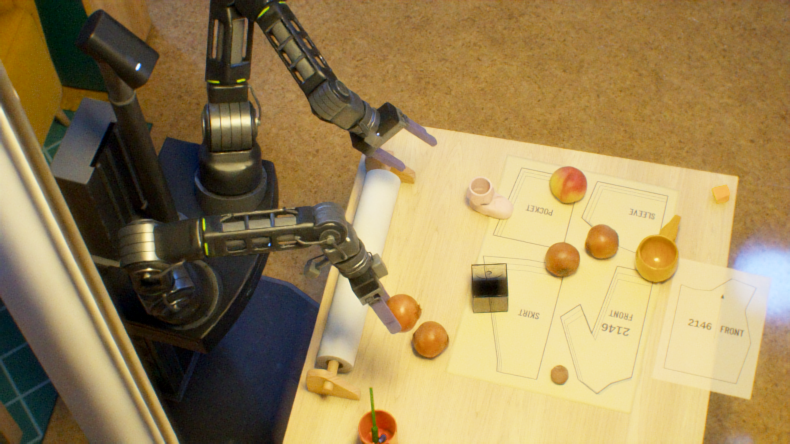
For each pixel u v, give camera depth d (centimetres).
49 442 417.9
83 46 270.9
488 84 469.9
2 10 415.2
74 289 186.0
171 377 386.3
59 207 169.1
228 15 316.4
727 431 410.3
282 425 390.4
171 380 386.9
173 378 388.1
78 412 213.2
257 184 335.8
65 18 440.9
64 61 461.6
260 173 335.6
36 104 429.0
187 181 341.7
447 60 475.1
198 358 400.8
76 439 418.0
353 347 320.2
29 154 159.2
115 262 334.0
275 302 407.9
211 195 333.2
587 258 336.7
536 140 459.1
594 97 465.8
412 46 478.4
